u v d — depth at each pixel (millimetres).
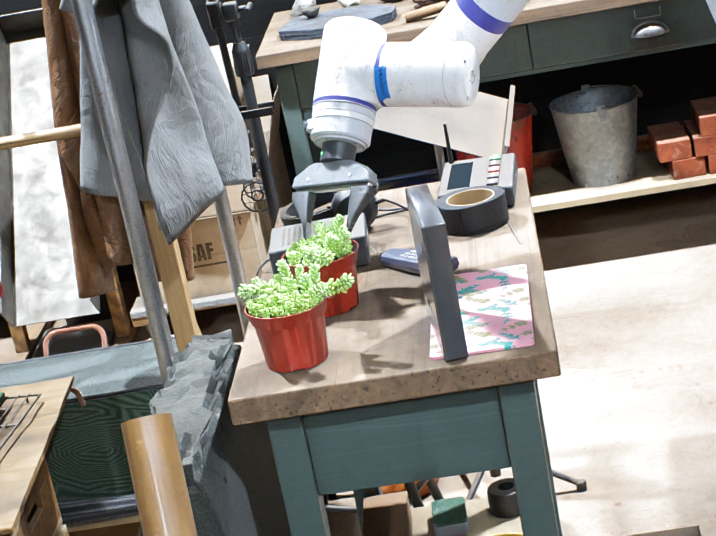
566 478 3776
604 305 4770
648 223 5332
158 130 3202
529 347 2384
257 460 2835
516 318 2481
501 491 3264
